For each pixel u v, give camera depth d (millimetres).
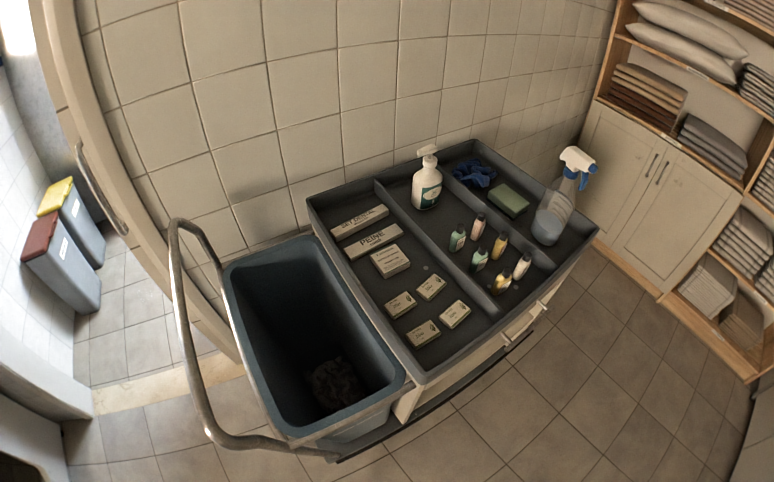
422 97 813
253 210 687
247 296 682
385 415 681
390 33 654
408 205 783
